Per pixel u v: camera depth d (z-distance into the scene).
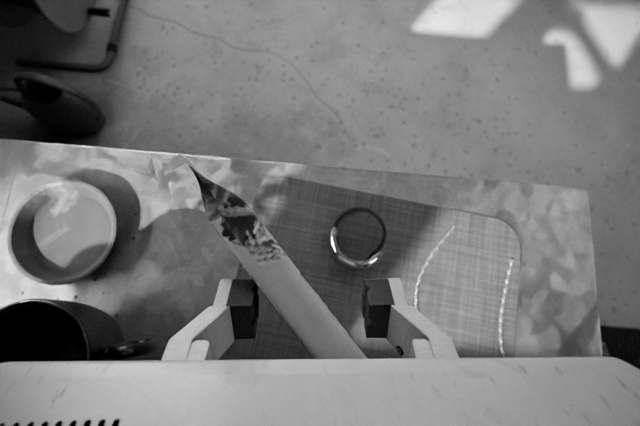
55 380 0.113
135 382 0.113
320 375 0.115
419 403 0.108
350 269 0.388
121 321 0.381
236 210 0.155
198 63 1.401
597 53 1.471
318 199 0.413
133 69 1.387
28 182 0.408
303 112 1.373
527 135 1.385
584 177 1.357
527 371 0.117
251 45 1.425
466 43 1.460
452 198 0.421
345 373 0.116
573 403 0.108
